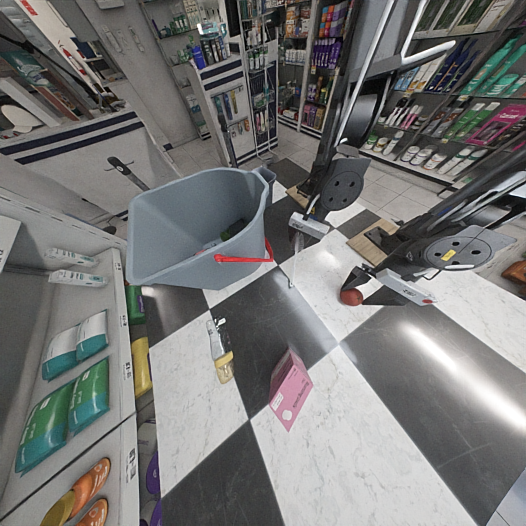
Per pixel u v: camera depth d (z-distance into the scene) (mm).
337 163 163
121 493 334
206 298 444
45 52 4206
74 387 405
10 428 406
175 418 320
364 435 274
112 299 572
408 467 254
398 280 226
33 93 2311
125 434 382
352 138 192
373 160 1828
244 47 1437
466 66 1122
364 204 1593
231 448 288
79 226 589
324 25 1660
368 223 502
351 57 183
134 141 1484
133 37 1965
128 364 473
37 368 485
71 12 1731
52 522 290
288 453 275
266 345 362
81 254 675
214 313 418
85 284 555
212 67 1423
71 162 1375
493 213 199
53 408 398
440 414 277
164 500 272
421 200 1516
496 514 677
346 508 244
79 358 456
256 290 436
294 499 253
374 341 339
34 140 1207
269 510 251
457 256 181
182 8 1994
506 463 250
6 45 2261
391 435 271
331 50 1736
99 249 701
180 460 290
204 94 1516
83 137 1308
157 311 444
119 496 333
